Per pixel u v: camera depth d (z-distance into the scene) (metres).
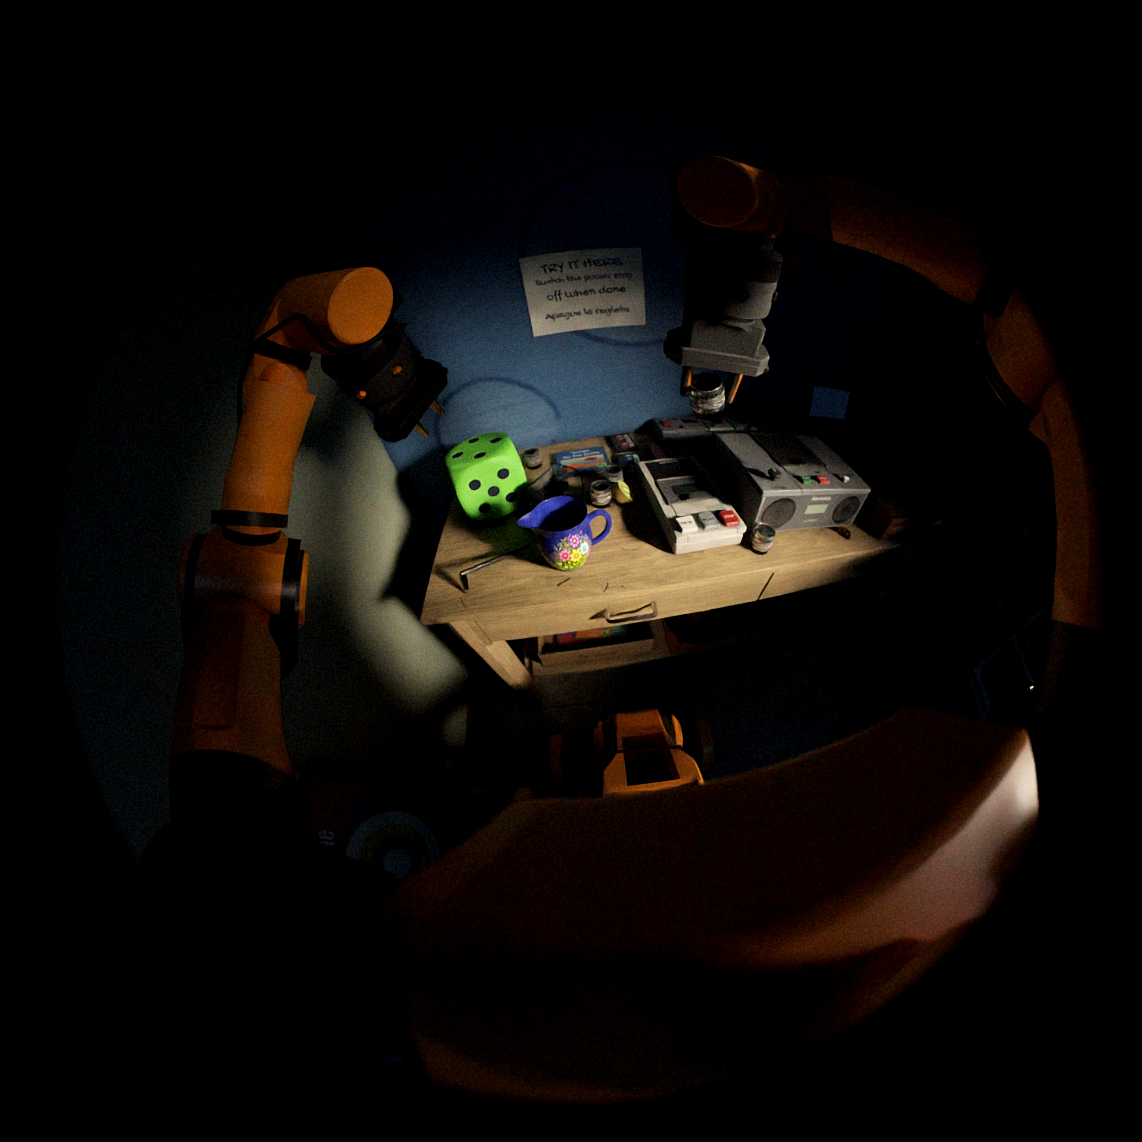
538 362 0.704
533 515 0.516
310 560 0.514
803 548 0.543
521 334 0.636
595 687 1.281
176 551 0.193
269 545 0.189
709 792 0.075
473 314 0.573
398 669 0.786
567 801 0.082
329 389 0.544
